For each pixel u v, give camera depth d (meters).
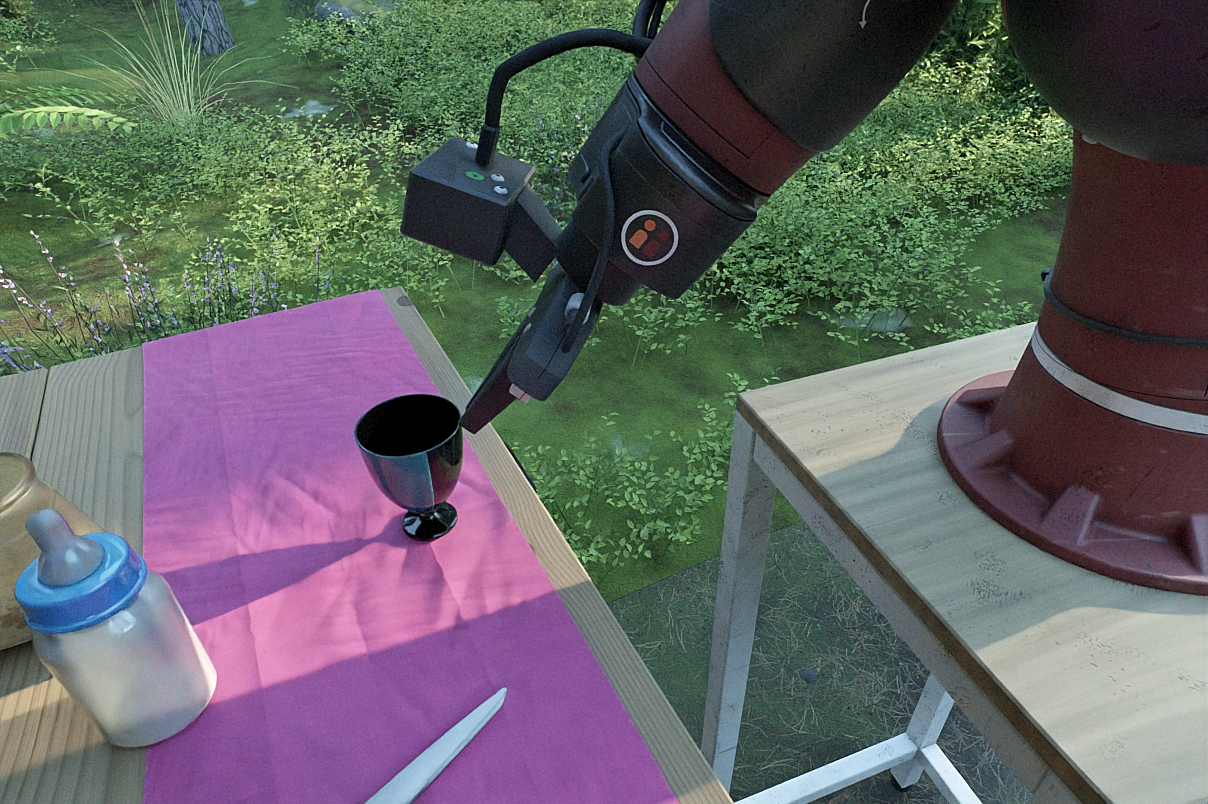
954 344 0.614
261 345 0.672
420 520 0.477
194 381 0.627
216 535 0.480
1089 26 0.197
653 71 0.300
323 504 0.501
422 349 0.663
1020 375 0.468
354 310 0.721
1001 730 0.370
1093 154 0.390
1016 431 0.464
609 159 0.291
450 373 0.630
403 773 0.343
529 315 0.373
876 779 1.140
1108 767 0.330
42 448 0.560
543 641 0.409
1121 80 0.199
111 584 0.317
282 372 0.636
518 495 0.505
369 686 0.389
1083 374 0.412
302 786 0.346
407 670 0.396
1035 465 0.451
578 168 0.325
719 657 0.736
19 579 0.317
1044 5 0.206
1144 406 0.392
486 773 0.350
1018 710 0.354
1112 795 0.321
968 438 0.499
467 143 0.371
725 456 1.646
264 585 0.445
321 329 0.694
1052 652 0.375
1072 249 0.414
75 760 0.363
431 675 0.393
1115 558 0.412
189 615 0.428
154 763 0.358
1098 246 0.393
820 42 0.267
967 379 0.572
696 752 0.358
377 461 0.416
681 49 0.290
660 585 1.452
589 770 0.350
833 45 0.267
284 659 0.403
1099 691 0.358
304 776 0.350
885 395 0.557
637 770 0.350
